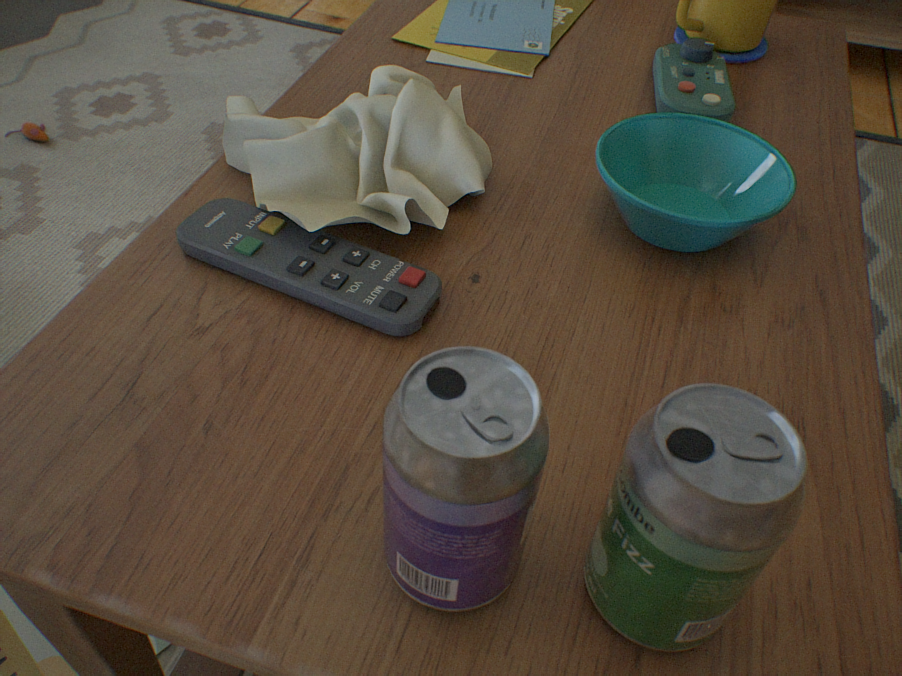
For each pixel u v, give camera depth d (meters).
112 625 0.513
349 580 0.360
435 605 0.338
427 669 0.334
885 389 1.069
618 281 0.524
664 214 0.499
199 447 0.408
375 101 0.548
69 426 0.414
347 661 0.334
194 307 0.483
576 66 0.747
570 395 0.449
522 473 0.278
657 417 0.284
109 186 1.297
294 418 0.425
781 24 0.840
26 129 1.362
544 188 0.598
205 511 0.382
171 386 0.437
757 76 0.751
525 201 0.584
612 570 0.319
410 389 0.291
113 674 0.537
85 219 1.232
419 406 0.285
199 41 1.690
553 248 0.546
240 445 0.411
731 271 0.538
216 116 1.477
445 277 0.517
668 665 0.341
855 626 0.360
